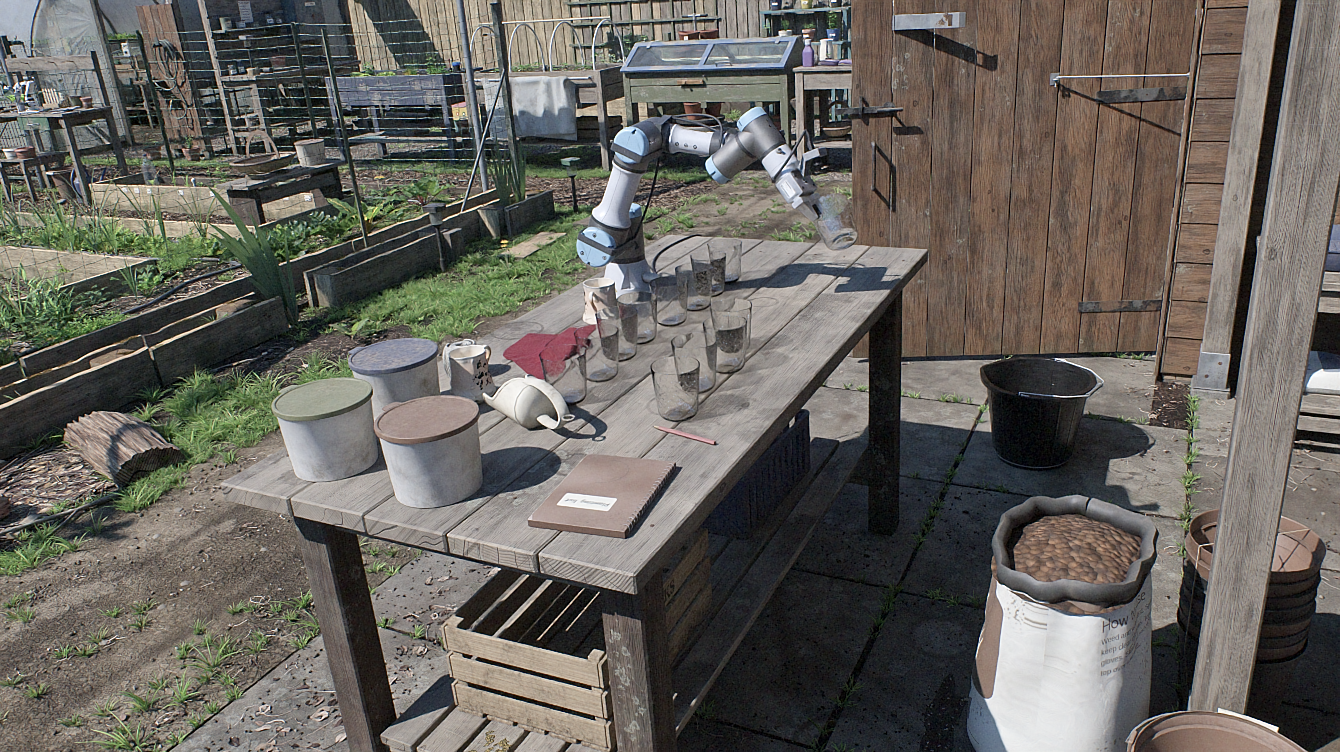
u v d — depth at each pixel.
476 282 5.397
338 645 1.765
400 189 7.442
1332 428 2.935
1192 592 1.961
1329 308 2.826
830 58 7.283
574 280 5.333
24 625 2.663
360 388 1.617
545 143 8.382
